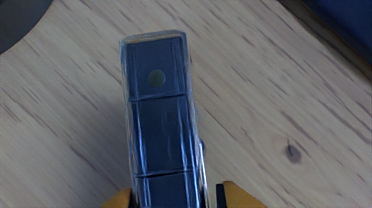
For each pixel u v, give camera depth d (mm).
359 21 289
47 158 304
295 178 298
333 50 301
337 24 292
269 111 301
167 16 306
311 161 298
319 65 301
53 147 304
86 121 305
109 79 305
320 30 302
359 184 296
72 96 306
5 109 307
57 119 305
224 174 300
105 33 307
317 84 300
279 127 300
